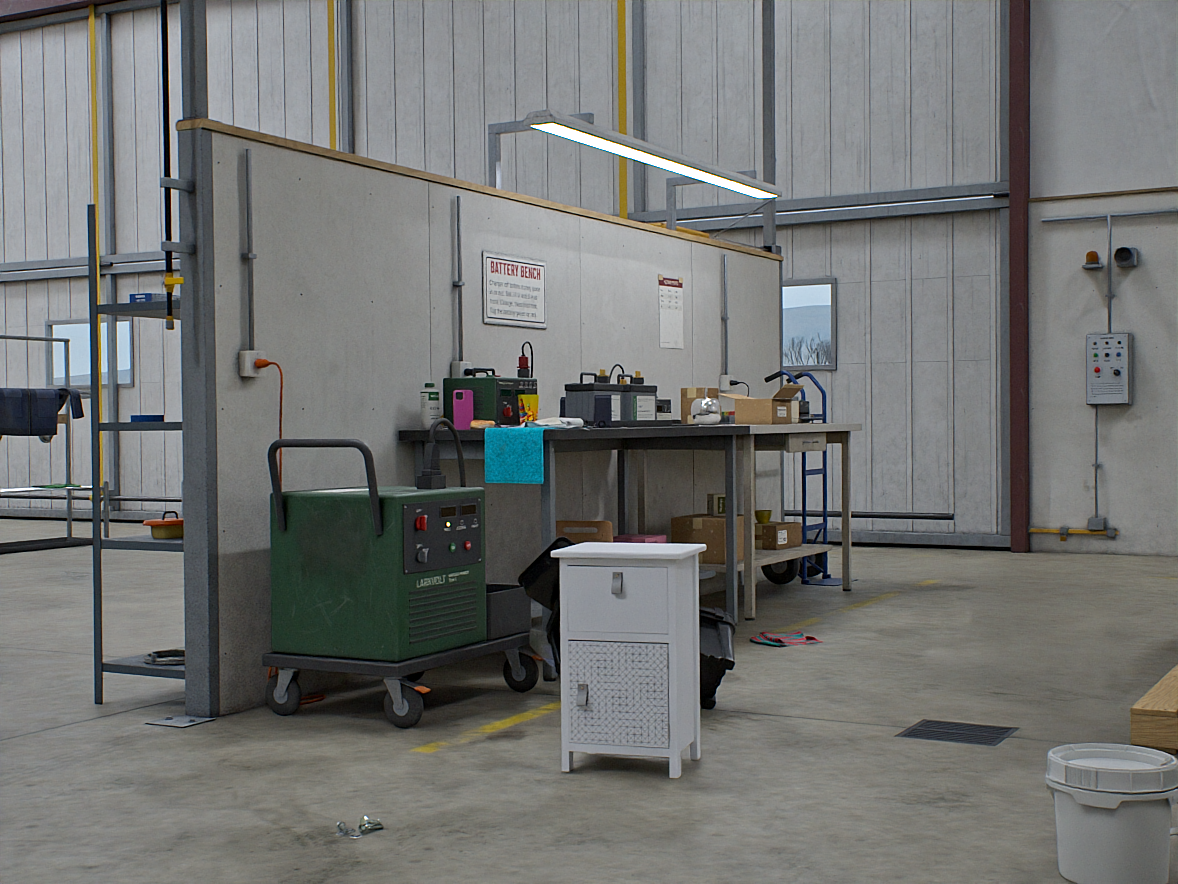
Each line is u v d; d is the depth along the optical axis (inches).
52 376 612.22
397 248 231.91
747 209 462.90
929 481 440.79
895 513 438.54
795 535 330.14
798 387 307.35
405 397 233.64
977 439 433.97
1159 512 410.00
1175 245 406.92
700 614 199.75
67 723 194.97
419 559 190.40
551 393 272.08
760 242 464.44
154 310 202.54
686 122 475.56
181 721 194.16
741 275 346.08
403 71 526.42
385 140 530.61
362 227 224.41
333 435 218.46
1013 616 289.23
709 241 329.98
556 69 497.46
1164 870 123.62
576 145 494.15
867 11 446.96
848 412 452.05
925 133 439.59
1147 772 121.49
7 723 195.58
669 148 478.51
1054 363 422.29
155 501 576.08
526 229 264.69
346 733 186.32
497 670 231.86
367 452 185.54
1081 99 419.66
